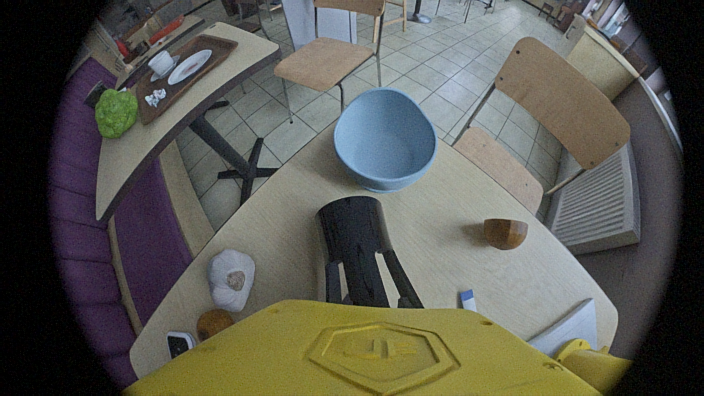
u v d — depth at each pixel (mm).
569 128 382
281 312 61
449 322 58
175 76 370
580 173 405
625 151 430
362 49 855
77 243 252
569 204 730
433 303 192
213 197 1020
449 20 2040
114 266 402
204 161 1124
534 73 381
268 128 1215
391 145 259
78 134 394
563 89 341
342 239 161
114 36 1184
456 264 209
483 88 1411
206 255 208
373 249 156
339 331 51
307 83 765
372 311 72
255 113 1278
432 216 232
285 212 234
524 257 207
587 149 356
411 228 227
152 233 486
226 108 1322
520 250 211
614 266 342
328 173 254
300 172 255
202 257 207
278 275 204
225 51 410
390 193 244
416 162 243
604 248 419
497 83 482
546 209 987
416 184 249
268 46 402
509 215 231
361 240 159
